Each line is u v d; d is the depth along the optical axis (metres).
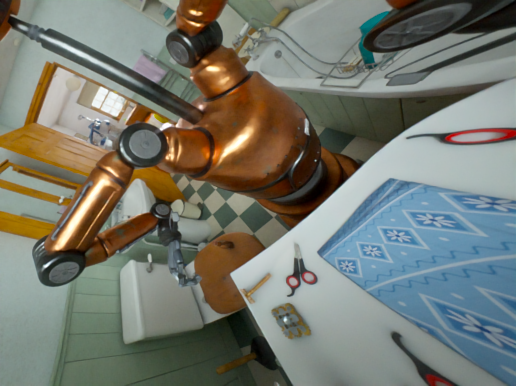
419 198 0.202
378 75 0.681
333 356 0.213
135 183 1.358
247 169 0.359
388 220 0.215
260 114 0.312
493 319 0.163
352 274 0.225
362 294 0.213
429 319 0.177
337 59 0.875
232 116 0.353
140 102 1.906
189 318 0.717
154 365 0.595
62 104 4.978
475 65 0.336
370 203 0.241
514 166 0.183
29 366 0.458
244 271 0.399
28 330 0.532
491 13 0.149
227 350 0.769
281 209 0.635
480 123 0.203
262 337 0.741
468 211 0.181
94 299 0.759
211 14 0.259
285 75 1.057
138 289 0.748
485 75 0.323
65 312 0.636
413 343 0.182
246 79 0.370
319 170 0.509
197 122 0.467
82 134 5.884
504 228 0.170
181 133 0.365
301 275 0.287
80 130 5.865
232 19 1.180
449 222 0.184
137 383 0.525
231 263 0.749
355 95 0.494
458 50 0.556
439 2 0.148
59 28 1.383
